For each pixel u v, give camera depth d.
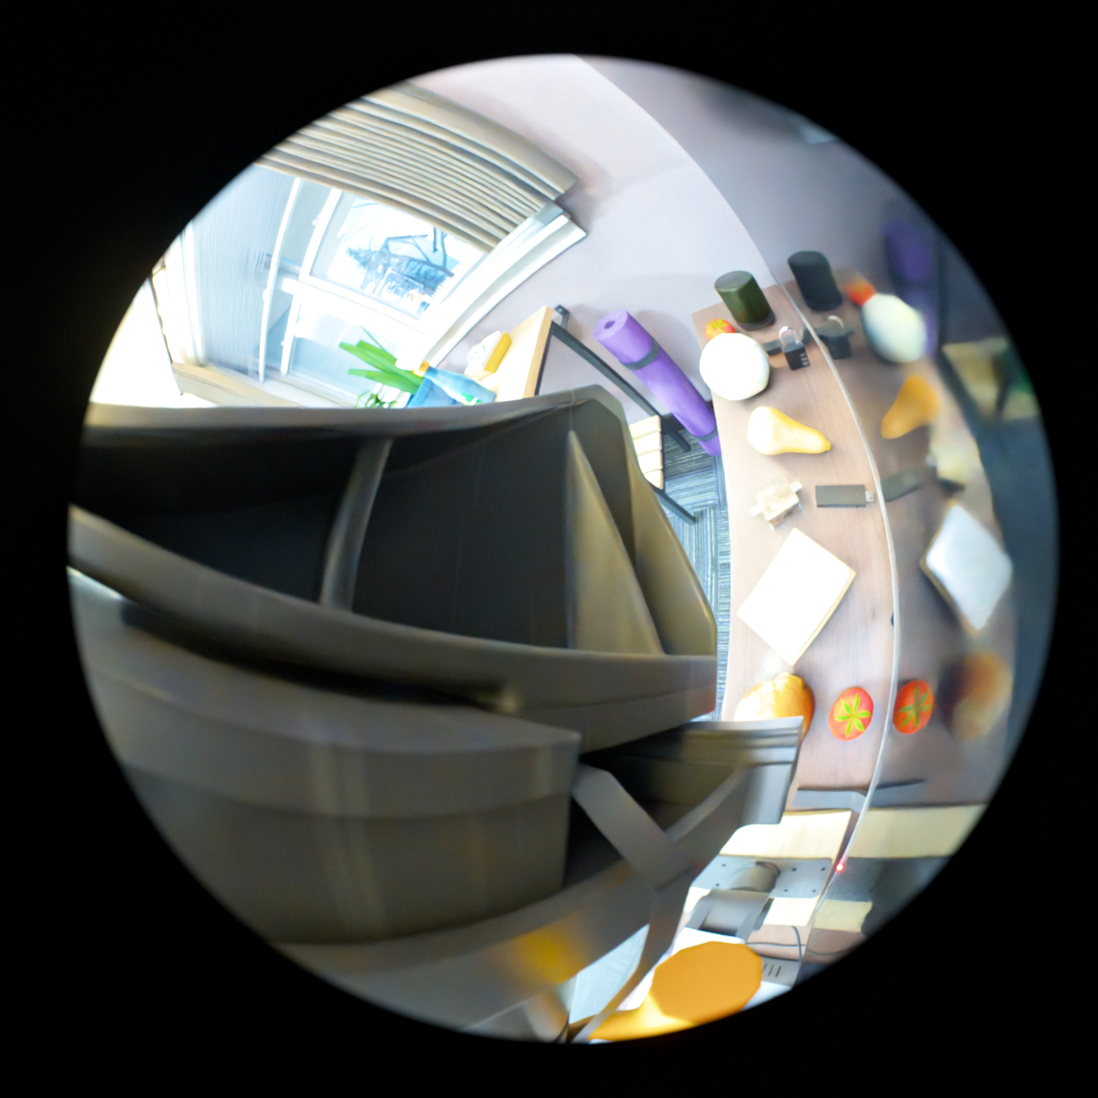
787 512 0.355
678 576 0.067
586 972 0.526
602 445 0.078
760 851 0.222
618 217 0.448
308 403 1.148
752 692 0.309
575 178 0.338
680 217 0.413
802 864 0.167
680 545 0.070
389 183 0.256
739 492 0.430
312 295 0.628
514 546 0.051
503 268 0.577
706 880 0.238
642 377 0.795
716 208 0.358
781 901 0.152
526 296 0.718
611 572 0.052
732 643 0.384
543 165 0.288
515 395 0.596
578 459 0.065
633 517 0.079
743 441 0.440
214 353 0.629
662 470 0.964
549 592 0.054
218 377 0.680
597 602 0.052
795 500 0.340
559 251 0.557
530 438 0.060
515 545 0.051
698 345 0.809
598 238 0.518
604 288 0.673
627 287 0.659
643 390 1.057
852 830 0.157
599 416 0.082
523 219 0.409
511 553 0.050
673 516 1.152
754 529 0.402
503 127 0.196
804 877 0.152
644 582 0.073
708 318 0.533
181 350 0.466
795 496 0.341
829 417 0.336
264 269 0.427
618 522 0.074
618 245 0.531
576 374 1.024
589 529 0.058
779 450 0.364
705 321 0.538
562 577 0.057
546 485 0.060
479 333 0.858
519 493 0.055
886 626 0.236
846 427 0.315
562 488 0.063
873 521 0.275
